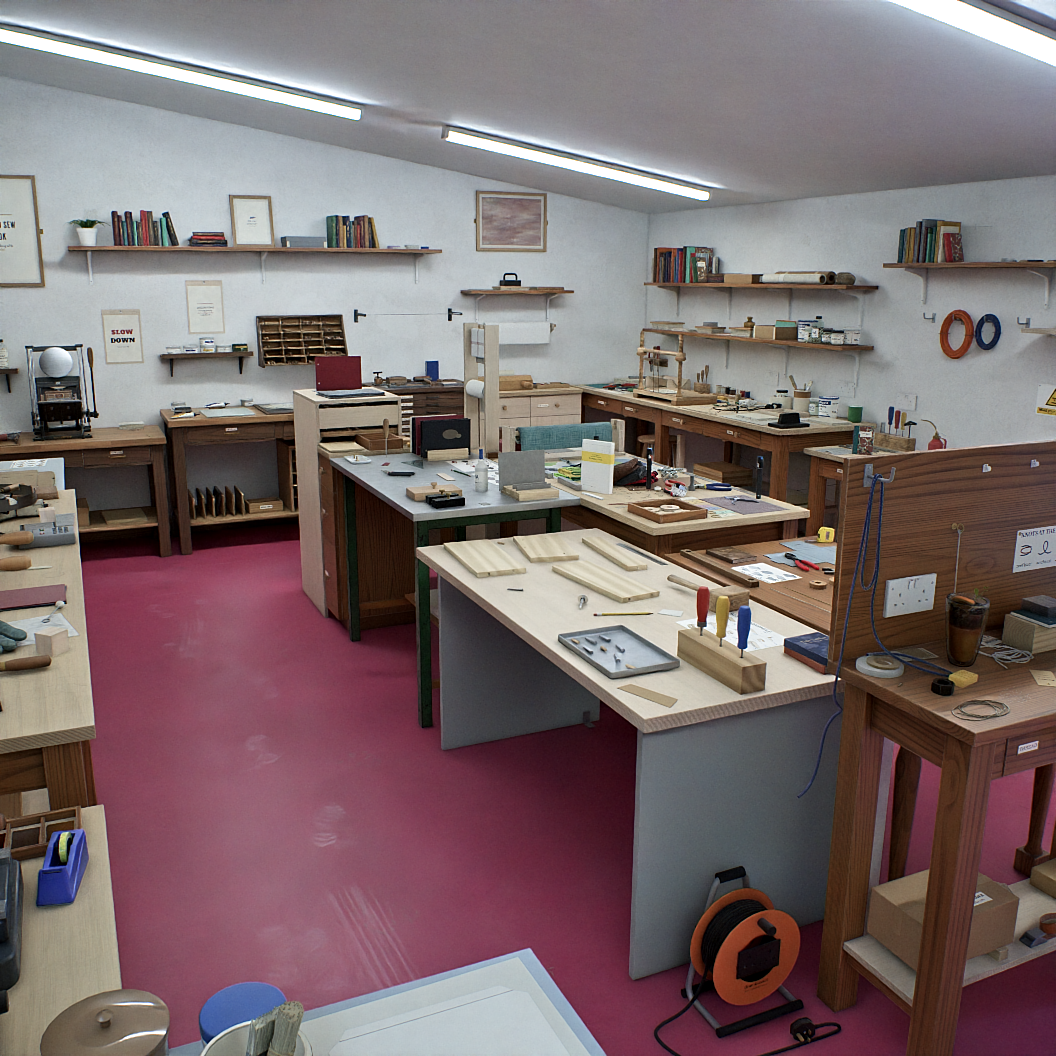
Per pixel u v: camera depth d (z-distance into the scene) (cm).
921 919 219.7
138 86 567.8
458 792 344.9
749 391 683.8
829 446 564.6
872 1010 241.1
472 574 332.4
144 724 395.5
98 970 146.9
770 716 251.2
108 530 669.2
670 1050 227.7
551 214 751.6
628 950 263.4
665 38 354.2
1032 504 241.0
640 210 773.4
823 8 303.2
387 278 711.4
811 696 243.4
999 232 494.4
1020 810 332.9
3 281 612.4
